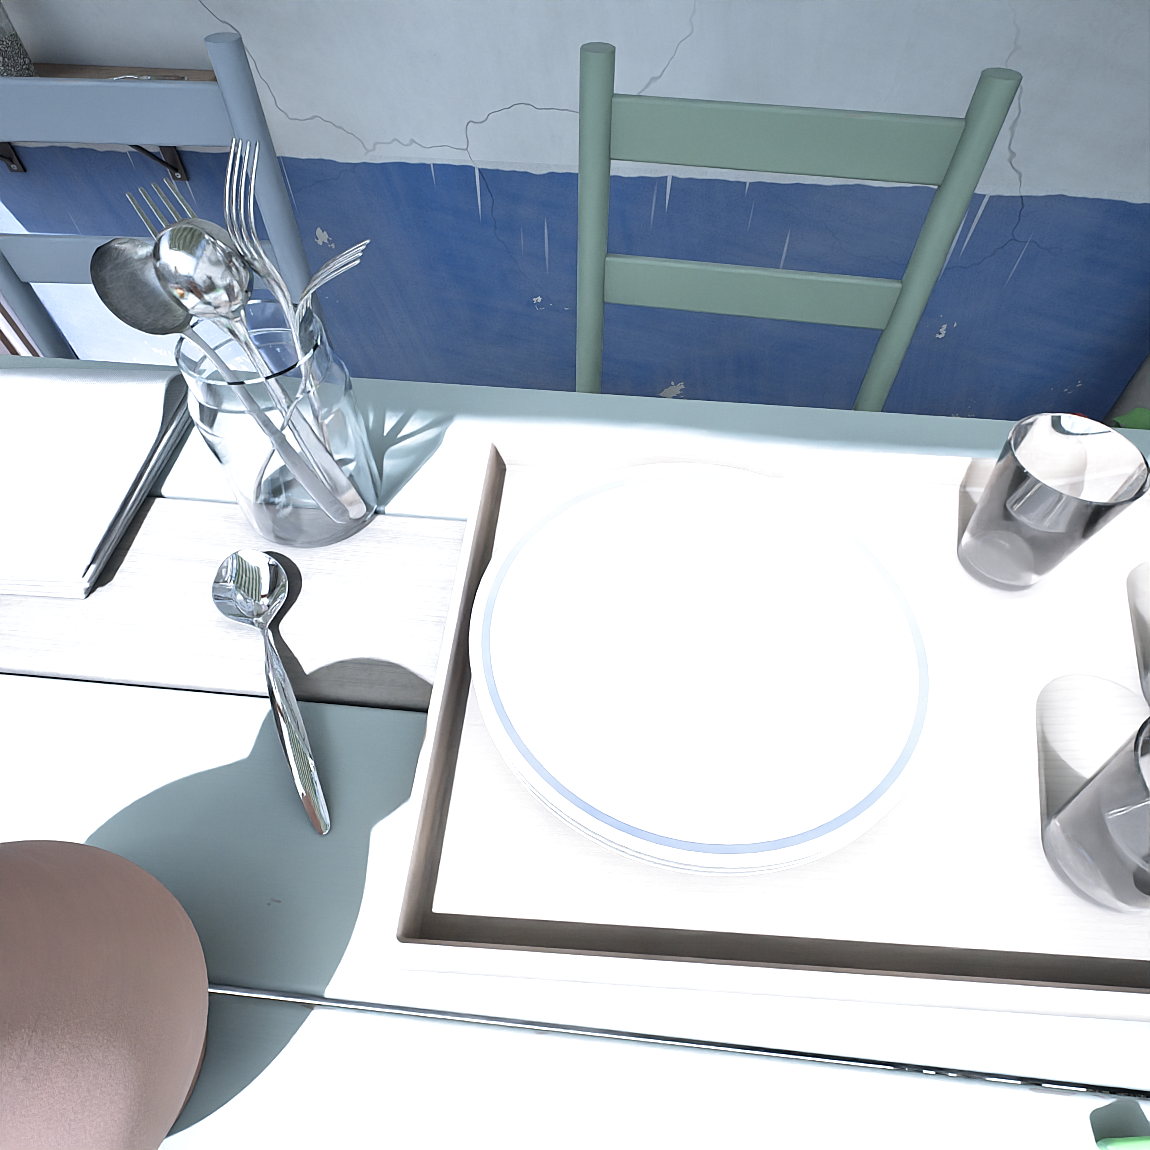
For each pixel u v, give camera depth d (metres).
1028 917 0.305
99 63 0.976
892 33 0.867
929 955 0.296
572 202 1.064
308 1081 0.276
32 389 0.482
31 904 0.201
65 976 0.196
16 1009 0.182
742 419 0.511
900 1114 0.271
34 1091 0.182
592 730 0.338
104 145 1.063
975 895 0.311
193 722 0.367
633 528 0.411
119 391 0.482
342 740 0.361
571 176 1.035
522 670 0.350
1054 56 0.870
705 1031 0.287
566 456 0.458
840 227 1.056
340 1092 0.274
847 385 1.273
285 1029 0.287
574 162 1.019
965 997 0.270
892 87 0.911
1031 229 1.032
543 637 0.367
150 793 0.344
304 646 0.395
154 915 0.233
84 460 0.458
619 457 0.456
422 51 0.929
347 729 0.365
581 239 0.748
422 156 1.032
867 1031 0.287
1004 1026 0.288
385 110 0.989
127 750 0.358
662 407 0.518
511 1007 0.292
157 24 0.933
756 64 0.905
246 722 0.367
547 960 0.275
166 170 1.084
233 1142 0.265
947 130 0.626
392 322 1.259
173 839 0.331
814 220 1.051
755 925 0.303
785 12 0.861
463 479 0.473
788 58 0.897
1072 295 1.104
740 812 0.309
